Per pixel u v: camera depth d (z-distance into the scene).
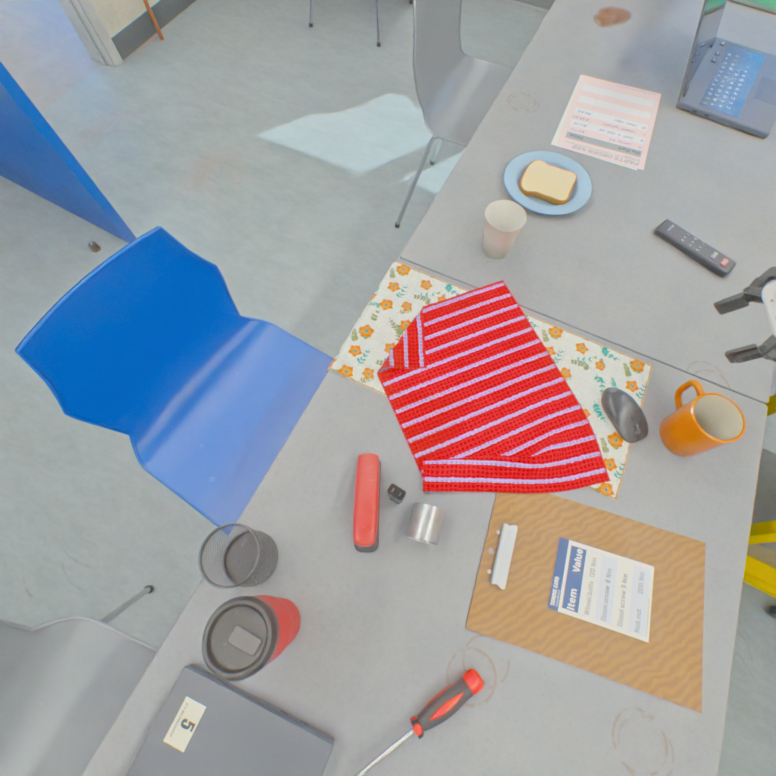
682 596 0.641
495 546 0.666
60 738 0.795
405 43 2.411
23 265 1.766
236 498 0.952
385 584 0.645
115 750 0.563
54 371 0.776
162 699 0.585
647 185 0.983
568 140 1.037
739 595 0.646
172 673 0.597
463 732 0.575
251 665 0.454
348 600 0.636
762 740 1.174
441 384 0.773
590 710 0.586
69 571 1.315
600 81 1.129
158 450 0.989
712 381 0.788
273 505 0.689
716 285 0.873
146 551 1.340
